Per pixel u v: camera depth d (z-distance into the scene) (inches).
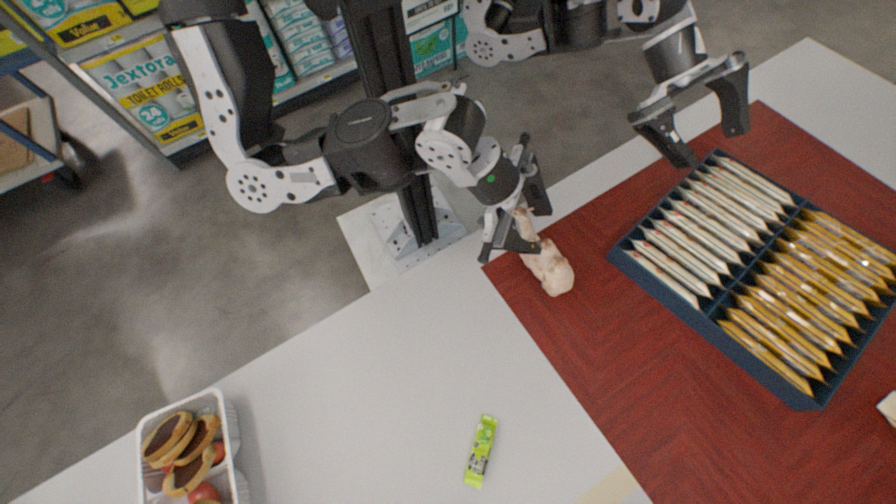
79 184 68.28
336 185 14.93
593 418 17.29
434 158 14.05
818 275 18.03
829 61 26.29
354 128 13.81
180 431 16.40
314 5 14.08
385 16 16.72
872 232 20.36
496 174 14.90
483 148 15.25
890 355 17.58
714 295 19.36
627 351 18.50
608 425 17.12
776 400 17.08
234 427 17.76
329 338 19.94
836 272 18.05
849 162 22.44
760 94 25.39
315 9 14.21
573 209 22.41
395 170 14.99
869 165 22.31
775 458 16.10
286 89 68.57
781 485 15.66
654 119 16.85
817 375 16.15
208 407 18.70
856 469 15.73
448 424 17.66
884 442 16.08
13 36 50.40
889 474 15.57
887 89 24.80
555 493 16.15
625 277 20.22
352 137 13.61
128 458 18.00
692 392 17.48
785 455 16.12
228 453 16.31
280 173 14.82
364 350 19.52
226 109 13.90
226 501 16.83
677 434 16.76
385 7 16.32
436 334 19.62
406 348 19.41
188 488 15.19
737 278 18.56
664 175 22.96
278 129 16.68
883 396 16.85
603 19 18.28
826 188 21.76
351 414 18.16
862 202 21.20
